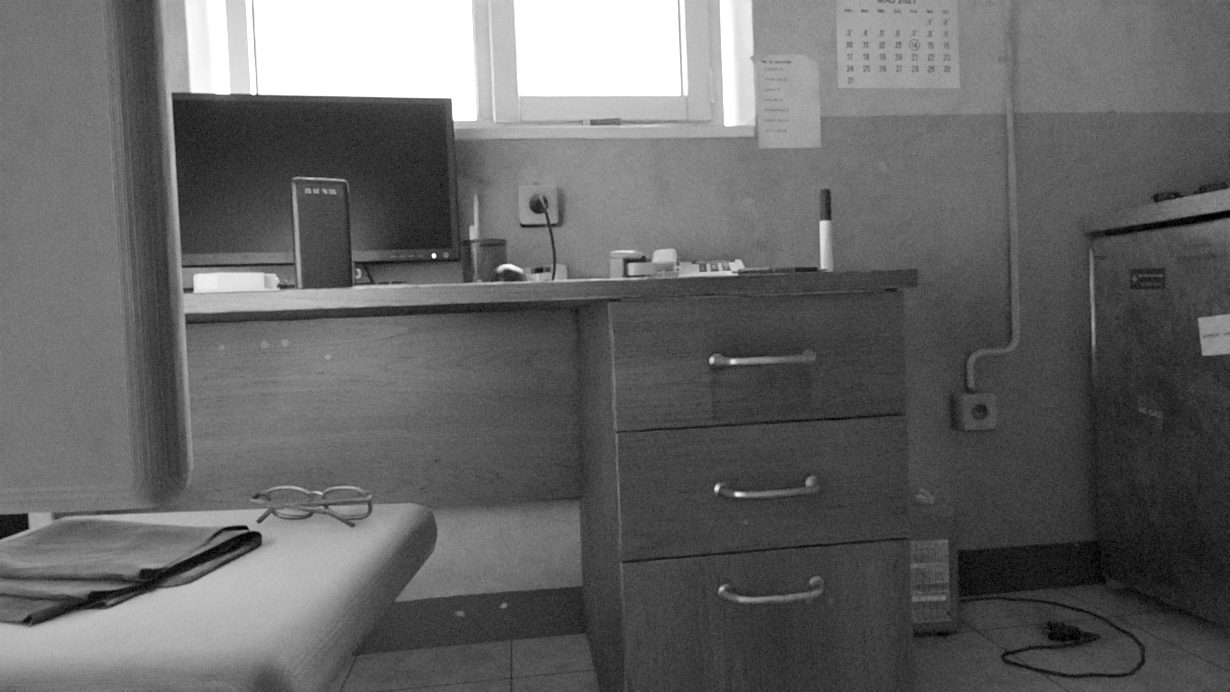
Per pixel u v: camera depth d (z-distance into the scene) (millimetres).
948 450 1779
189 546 655
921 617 1569
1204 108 1845
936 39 1744
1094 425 1828
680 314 989
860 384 1024
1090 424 1826
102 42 395
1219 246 1448
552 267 1506
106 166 396
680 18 1806
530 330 1481
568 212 1646
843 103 1722
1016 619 1653
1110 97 1811
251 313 969
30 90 395
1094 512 1834
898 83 1735
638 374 983
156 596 584
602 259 1658
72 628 525
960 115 1761
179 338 421
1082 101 1801
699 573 1001
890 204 1744
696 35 1778
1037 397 1806
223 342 1406
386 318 1444
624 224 1663
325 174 1389
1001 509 1801
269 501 779
